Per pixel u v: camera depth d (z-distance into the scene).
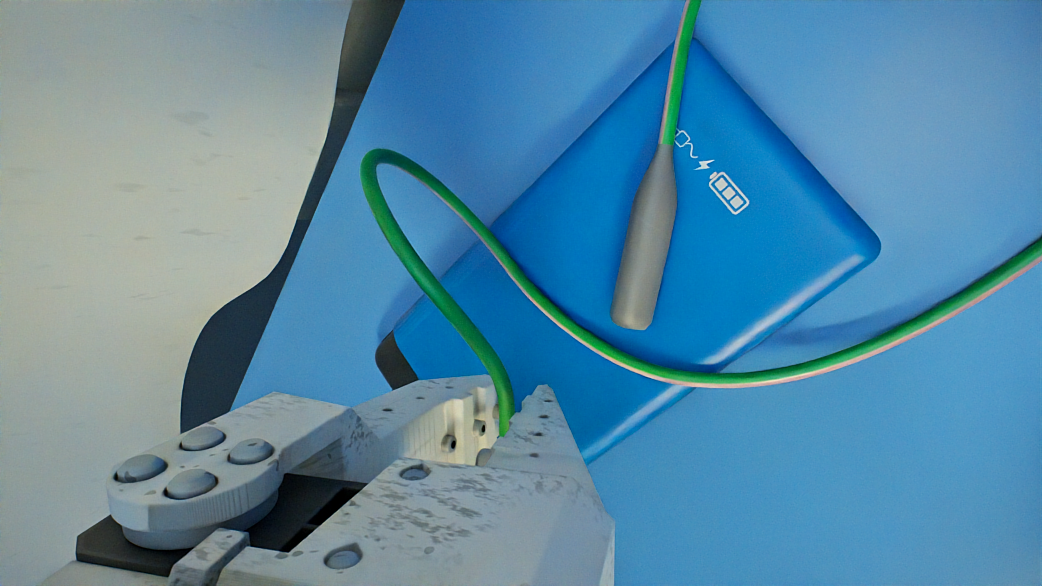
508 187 0.206
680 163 0.170
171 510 0.085
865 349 0.158
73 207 0.180
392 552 0.080
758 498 0.179
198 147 0.199
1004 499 0.153
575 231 0.186
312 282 0.248
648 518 0.194
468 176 0.212
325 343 0.248
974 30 0.148
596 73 0.189
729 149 0.164
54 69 0.158
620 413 0.184
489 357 0.144
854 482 0.167
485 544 0.081
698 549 0.188
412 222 0.224
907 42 0.154
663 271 0.175
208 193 0.212
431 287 0.137
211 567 0.079
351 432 0.114
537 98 0.199
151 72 0.178
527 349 0.196
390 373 0.223
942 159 0.152
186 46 0.184
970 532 0.156
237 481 0.090
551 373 0.193
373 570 0.076
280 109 0.217
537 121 0.199
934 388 0.157
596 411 0.187
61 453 0.250
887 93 0.156
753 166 0.162
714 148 0.166
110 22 0.165
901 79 0.155
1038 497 0.150
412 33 0.217
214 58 0.192
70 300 0.201
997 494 0.153
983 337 0.152
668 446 0.189
